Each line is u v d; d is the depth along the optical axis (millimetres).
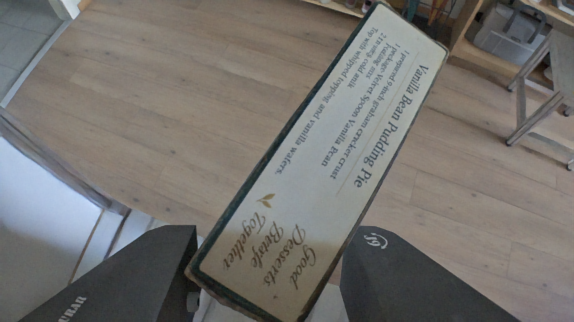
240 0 1931
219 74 1700
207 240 87
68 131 1553
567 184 1494
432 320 68
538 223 1409
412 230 1397
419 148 1555
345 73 104
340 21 1873
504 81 1744
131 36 1810
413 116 106
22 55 1770
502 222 1412
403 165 1517
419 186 1477
